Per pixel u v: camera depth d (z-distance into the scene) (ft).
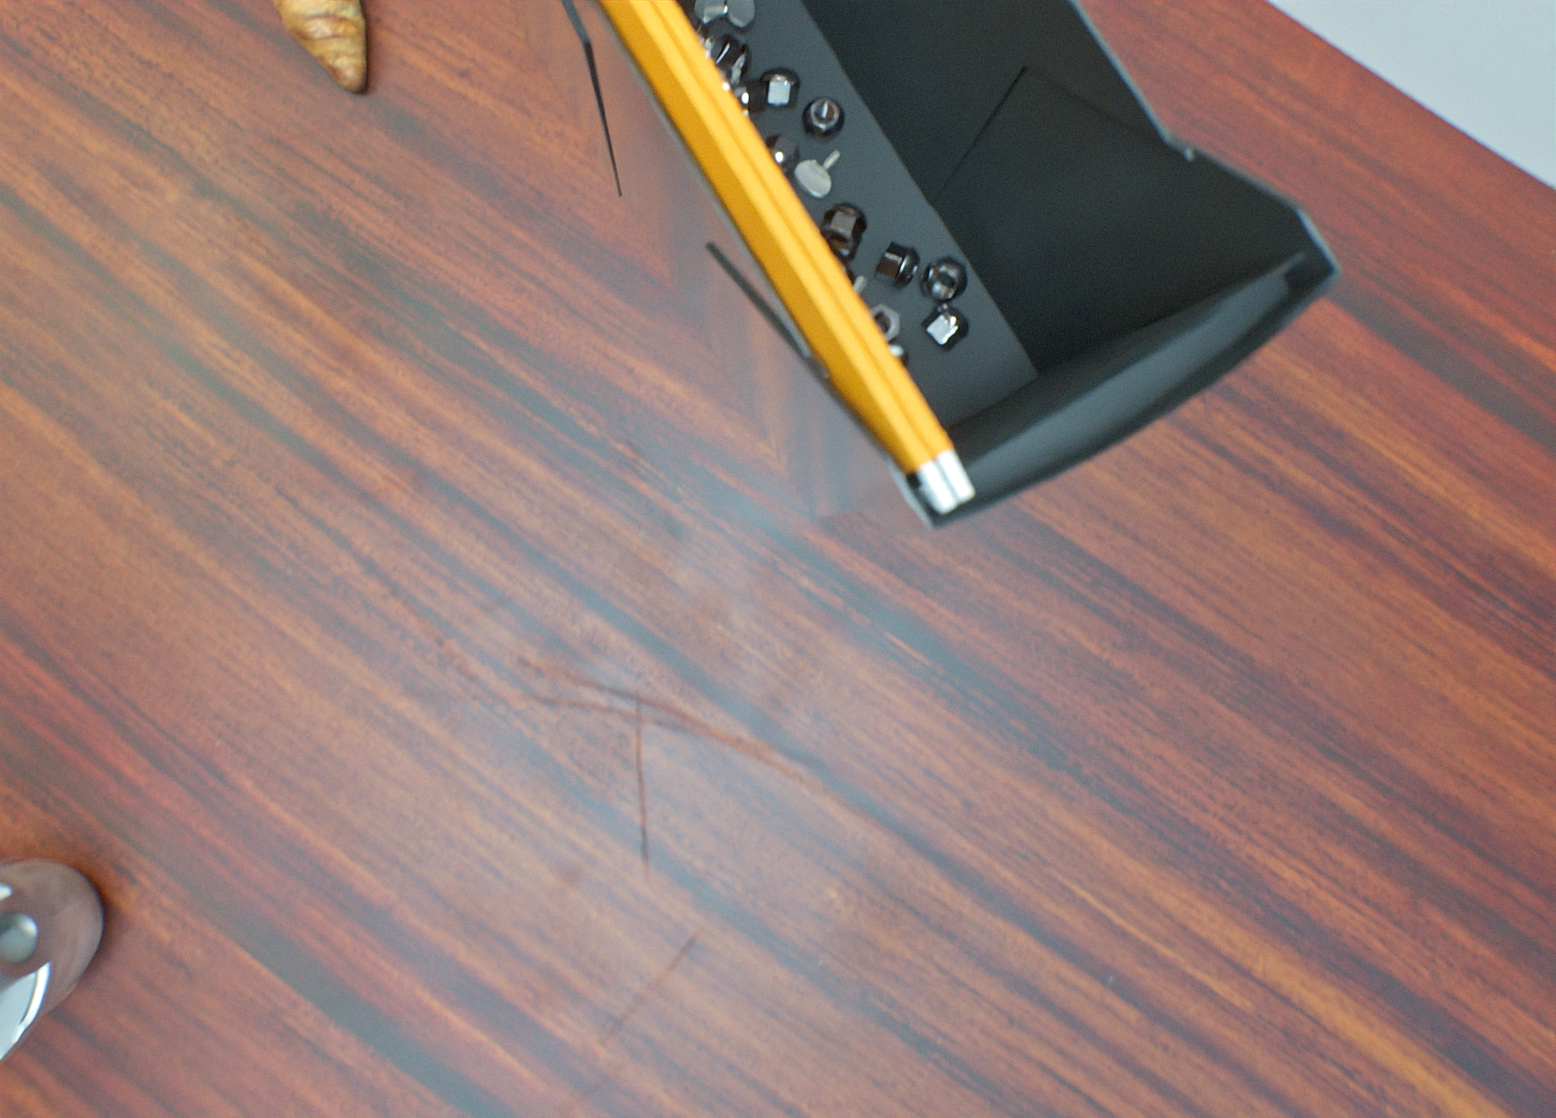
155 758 1.756
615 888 1.734
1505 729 1.777
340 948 1.716
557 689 1.777
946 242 1.883
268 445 1.832
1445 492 1.835
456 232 1.887
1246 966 1.720
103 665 1.777
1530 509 1.831
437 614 1.793
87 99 1.919
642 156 1.410
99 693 1.770
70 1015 1.696
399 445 1.833
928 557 1.813
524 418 1.841
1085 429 1.071
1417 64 1.863
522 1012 1.705
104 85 1.923
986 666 1.788
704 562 1.808
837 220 1.729
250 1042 1.693
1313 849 1.748
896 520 1.101
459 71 1.930
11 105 1.917
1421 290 1.886
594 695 1.776
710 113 1.030
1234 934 1.728
